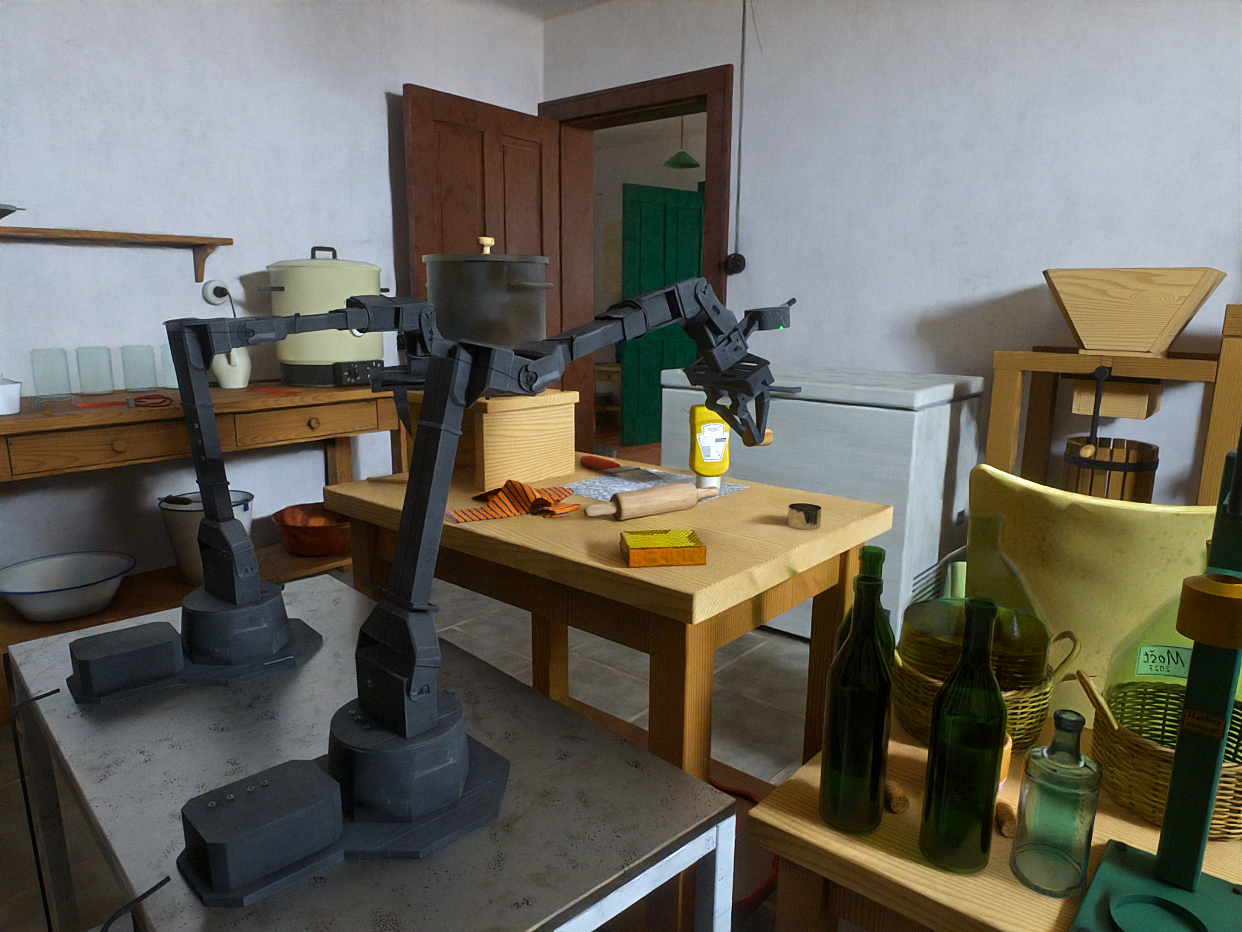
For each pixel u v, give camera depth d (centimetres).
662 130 633.8
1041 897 85.0
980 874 88.5
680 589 94.5
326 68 311.2
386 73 330.3
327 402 267.9
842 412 247.6
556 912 65.3
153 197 272.8
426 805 75.7
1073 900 84.5
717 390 107.7
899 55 283.0
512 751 88.6
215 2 278.0
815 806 100.5
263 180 299.6
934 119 278.9
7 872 159.2
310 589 137.2
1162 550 124.5
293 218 310.3
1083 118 250.4
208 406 103.0
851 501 136.2
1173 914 80.5
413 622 75.6
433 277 141.7
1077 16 247.0
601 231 725.3
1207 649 79.3
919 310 292.7
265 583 115.7
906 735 117.2
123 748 88.1
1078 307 225.6
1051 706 142.2
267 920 63.9
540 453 149.3
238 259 297.1
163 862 70.3
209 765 85.2
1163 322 213.8
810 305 319.8
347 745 74.3
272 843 67.7
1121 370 214.1
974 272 278.5
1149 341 217.3
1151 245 244.3
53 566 254.0
